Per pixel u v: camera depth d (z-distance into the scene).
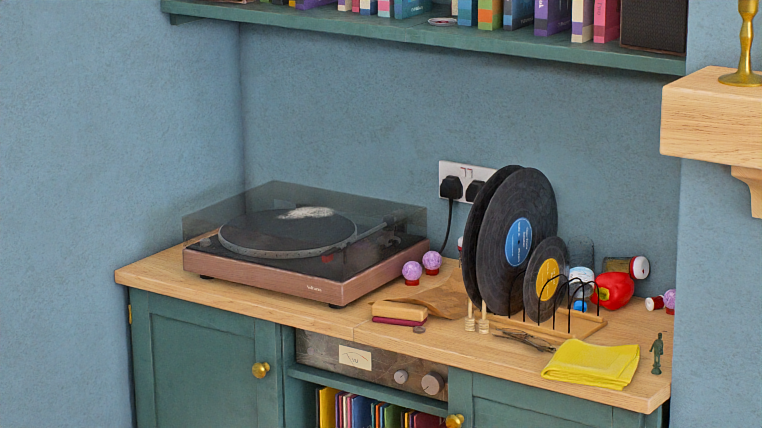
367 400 3.411
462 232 3.576
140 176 3.582
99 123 3.446
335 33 3.632
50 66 3.299
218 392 3.505
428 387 3.205
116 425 3.650
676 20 2.889
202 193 3.772
